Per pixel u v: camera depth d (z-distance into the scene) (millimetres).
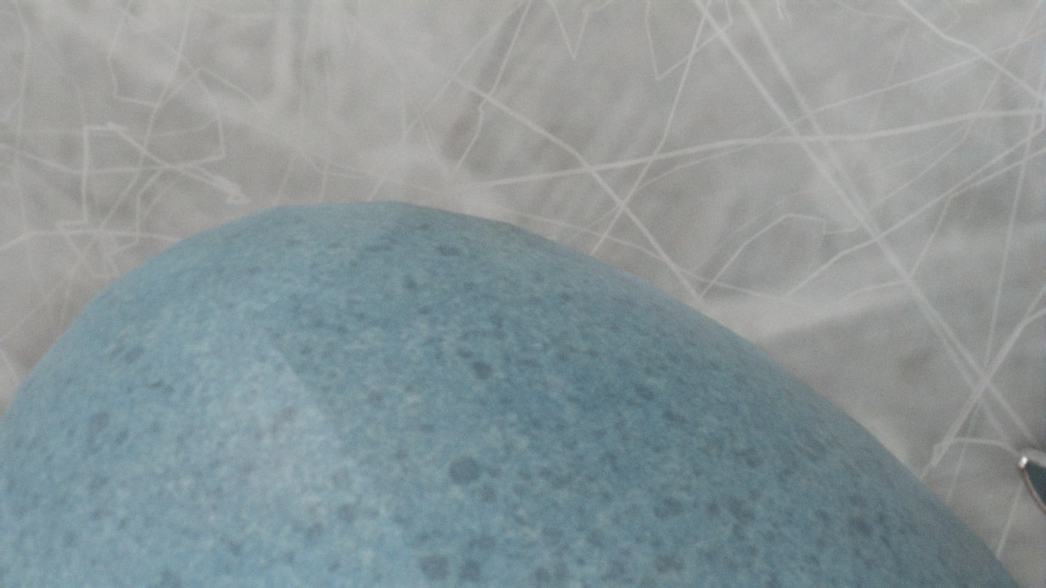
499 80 212
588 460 103
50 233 224
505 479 102
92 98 221
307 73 216
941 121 204
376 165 216
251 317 106
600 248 212
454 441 102
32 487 106
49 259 224
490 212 214
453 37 213
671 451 105
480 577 99
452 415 103
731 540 104
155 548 101
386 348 105
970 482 206
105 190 222
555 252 115
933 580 110
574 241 212
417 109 214
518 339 107
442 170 214
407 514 100
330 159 216
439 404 103
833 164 206
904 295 206
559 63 211
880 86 204
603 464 103
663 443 105
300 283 108
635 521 102
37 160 223
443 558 99
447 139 214
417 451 102
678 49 208
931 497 119
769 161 207
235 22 217
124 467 103
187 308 108
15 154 224
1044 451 205
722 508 104
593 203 211
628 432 105
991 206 203
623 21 209
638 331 111
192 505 101
